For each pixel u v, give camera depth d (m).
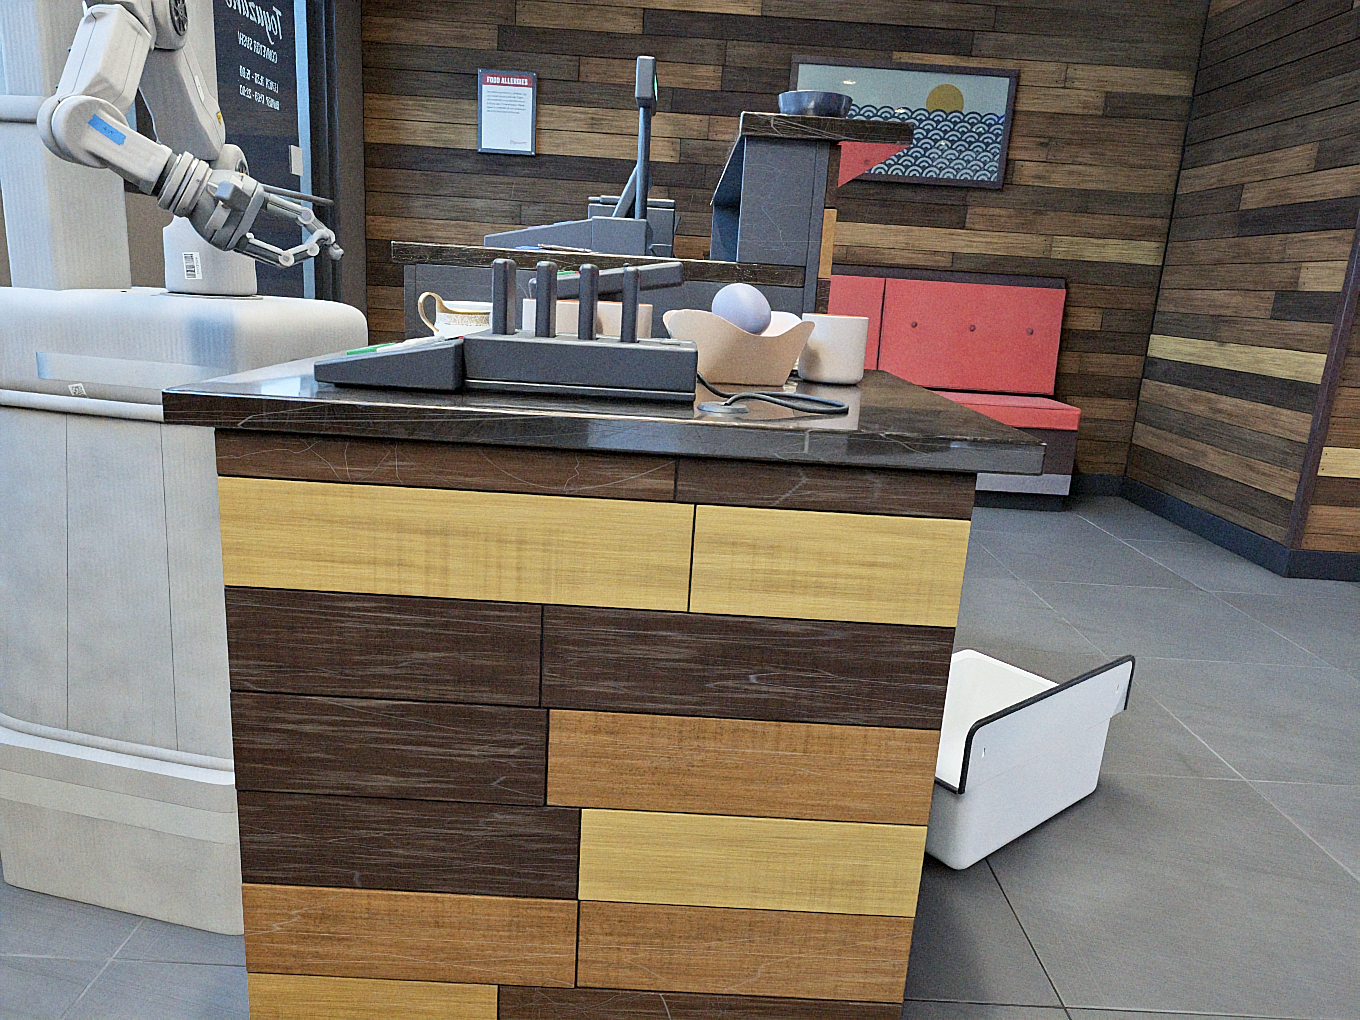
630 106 3.920
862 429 0.752
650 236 1.864
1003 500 3.911
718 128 3.937
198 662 1.169
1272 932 1.330
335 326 1.262
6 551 1.223
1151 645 2.434
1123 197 4.007
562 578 0.785
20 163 1.146
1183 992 1.202
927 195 4.006
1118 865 1.466
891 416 0.843
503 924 0.865
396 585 0.786
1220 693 2.155
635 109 3.923
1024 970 1.223
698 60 3.875
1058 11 3.832
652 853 0.849
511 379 0.824
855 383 1.100
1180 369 3.888
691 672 0.805
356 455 0.759
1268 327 3.322
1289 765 1.830
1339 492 3.092
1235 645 2.474
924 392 1.068
